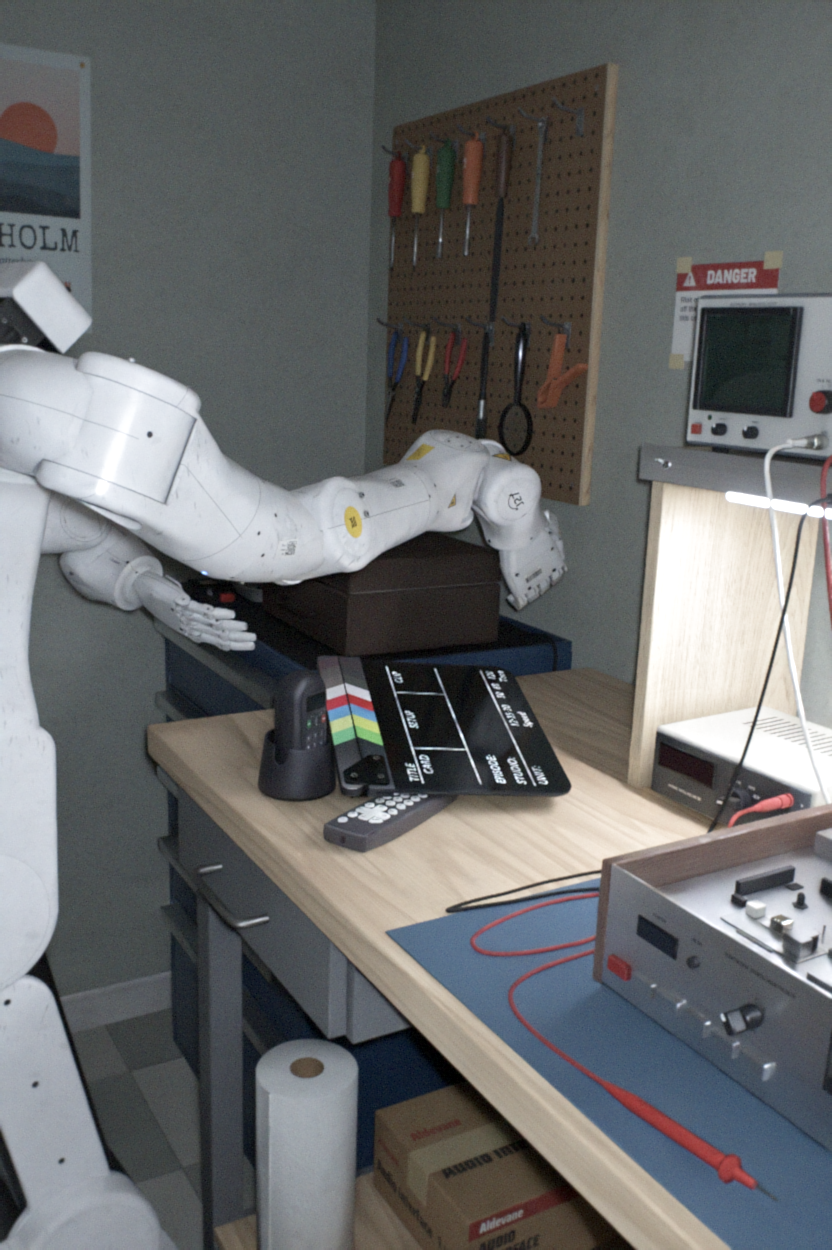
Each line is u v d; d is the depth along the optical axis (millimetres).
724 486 1076
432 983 850
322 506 1018
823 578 1361
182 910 2135
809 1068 667
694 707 1267
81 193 1957
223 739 1361
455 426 1995
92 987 2300
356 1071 1428
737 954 711
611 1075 744
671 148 1513
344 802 1186
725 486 1075
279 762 1189
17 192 1905
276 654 1636
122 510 816
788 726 1220
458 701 1332
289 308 2194
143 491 821
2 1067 1080
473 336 1922
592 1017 809
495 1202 1424
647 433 1606
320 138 2149
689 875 858
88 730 2178
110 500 808
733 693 1294
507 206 1805
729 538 1237
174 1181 1892
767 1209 627
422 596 1678
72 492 805
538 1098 723
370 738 1216
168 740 1350
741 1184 647
